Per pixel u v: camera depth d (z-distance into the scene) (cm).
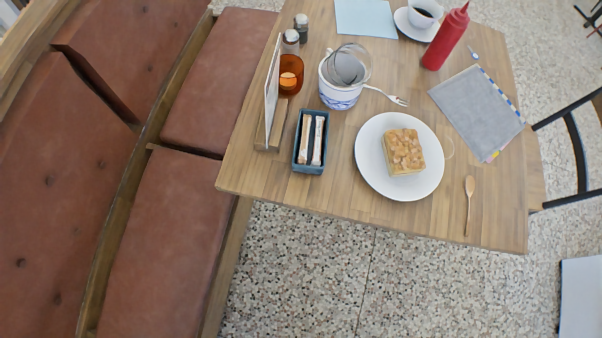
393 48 66.9
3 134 38.9
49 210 51.0
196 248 77.1
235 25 105.1
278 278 119.0
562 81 162.5
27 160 43.6
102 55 57.5
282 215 128.2
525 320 109.8
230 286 117.4
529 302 112.8
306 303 115.5
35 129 44.1
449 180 55.4
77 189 59.6
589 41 185.4
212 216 80.3
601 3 221.4
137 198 81.6
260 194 54.1
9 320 40.0
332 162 56.4
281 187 54.6
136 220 79.3
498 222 52.4
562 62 169.9
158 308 71.1
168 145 93.0
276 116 55.8
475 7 183.0
